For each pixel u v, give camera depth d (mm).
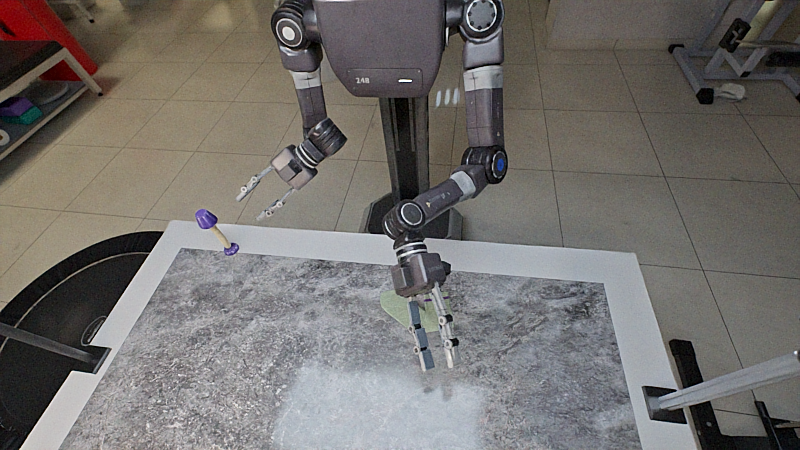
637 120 2200
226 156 2329
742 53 2217
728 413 1226
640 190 1860
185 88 2922
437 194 722
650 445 620
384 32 760
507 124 2284
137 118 2704
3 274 1879
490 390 695
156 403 734
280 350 780
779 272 1521
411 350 756
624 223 1742
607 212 1791
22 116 2498
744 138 2027
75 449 694
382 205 1610
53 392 1257
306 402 710
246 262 934
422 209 680
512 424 657
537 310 786
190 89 2905
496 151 817
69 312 1454
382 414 685
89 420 725
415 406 689
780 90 2260
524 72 2638
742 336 1375
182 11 3989
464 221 1834
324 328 803
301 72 899
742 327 1396
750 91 2279
